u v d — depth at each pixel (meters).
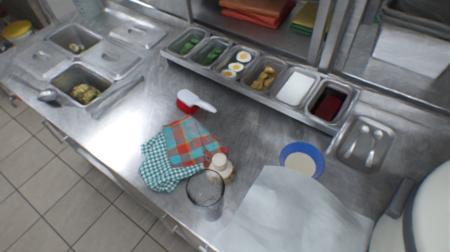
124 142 0.878
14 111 2.252
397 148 0.792
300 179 0.708
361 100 0.903
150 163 0.804
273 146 0.828
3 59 1.197
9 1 2.718
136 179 0.795
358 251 0.629
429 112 0.794
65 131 0.924
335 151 0.790
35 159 1.948
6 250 1.581
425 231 0.421
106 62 1.107
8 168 1.919
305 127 0.861
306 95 0.817
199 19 1.164
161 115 0.935
